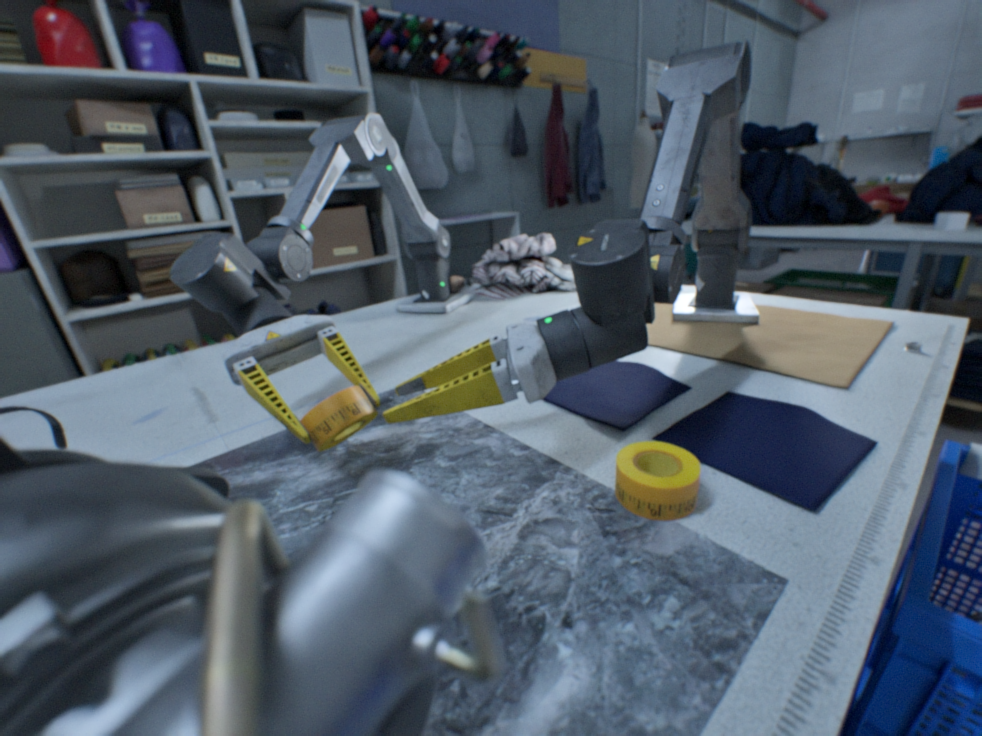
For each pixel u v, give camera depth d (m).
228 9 1.482
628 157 3.752
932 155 4.612
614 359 0.366
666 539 0.295
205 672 0.069
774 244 1.866
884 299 1.815
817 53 5.392
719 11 4.152
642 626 0.239
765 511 0.312
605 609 0.250
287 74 1.655
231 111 1.582
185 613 0.124
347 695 0.085
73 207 1.569
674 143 0.429
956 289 3.112
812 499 0.312
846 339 0.597
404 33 2.112
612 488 0.351
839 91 5.356
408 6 2.208
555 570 0.279
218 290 0.426
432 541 0.108
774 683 0.206
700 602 0.249
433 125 2.476
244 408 0.551
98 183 1.599
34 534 0.105
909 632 0.467
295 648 0.085
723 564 0.272
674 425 0.424
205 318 1.944
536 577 0.275
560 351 0.350
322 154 0.589
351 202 1.938
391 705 0.096
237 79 1.516
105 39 1.358
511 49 2.619
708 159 0.593
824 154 5.679
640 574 0.271
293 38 1.782
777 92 5.496
